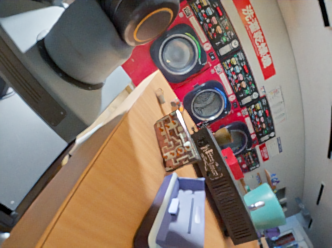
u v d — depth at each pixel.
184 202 0.140
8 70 0.155
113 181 0.105
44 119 0.200
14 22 0.146
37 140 0.448
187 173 0.264
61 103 0.183
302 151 2.457
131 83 2.014
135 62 1.880
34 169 0.389
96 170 0.097
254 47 1.677
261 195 0.714
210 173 0.295
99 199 0.086
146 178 0.145
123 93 1.839
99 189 0.090
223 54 1.733
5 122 0.365
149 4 0.153
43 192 0.109
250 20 1.527
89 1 0.180
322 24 0.959
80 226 0.065
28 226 0.063
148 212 0.114
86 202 0.077
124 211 0.097
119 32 0.194
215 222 0.255
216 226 0.247
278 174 2.814
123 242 0.080
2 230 0.311
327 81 1.259
